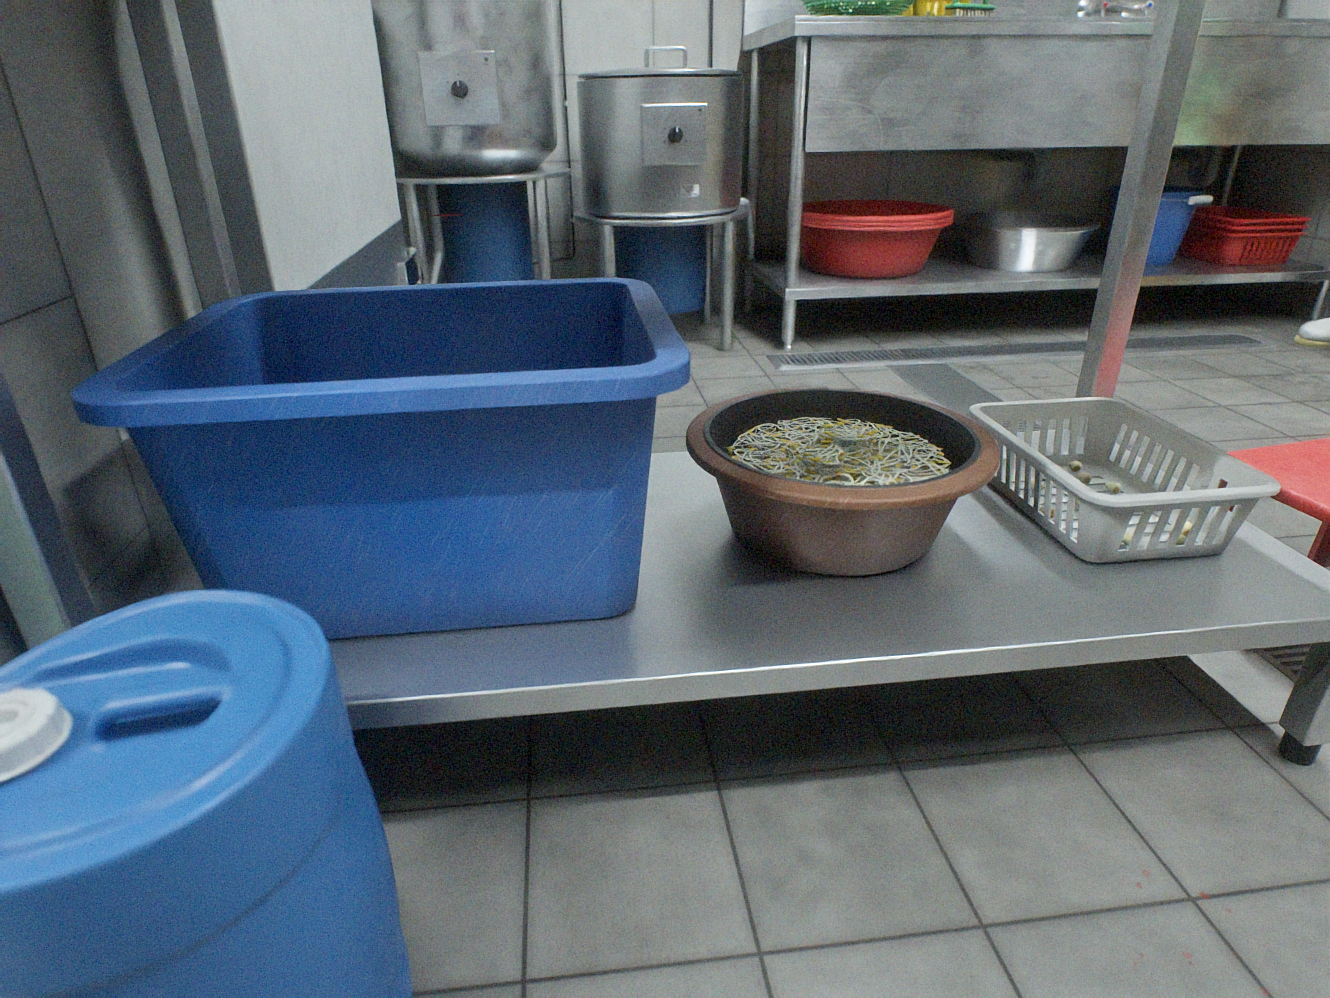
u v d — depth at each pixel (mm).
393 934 574
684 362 666
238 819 413
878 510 782
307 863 467
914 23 2001
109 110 850
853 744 909
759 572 864
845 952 685
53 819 393
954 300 2940
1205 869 750
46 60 745
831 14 2125
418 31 1924
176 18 870
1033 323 2619
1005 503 1002
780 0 2456
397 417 654
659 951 689
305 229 1206
